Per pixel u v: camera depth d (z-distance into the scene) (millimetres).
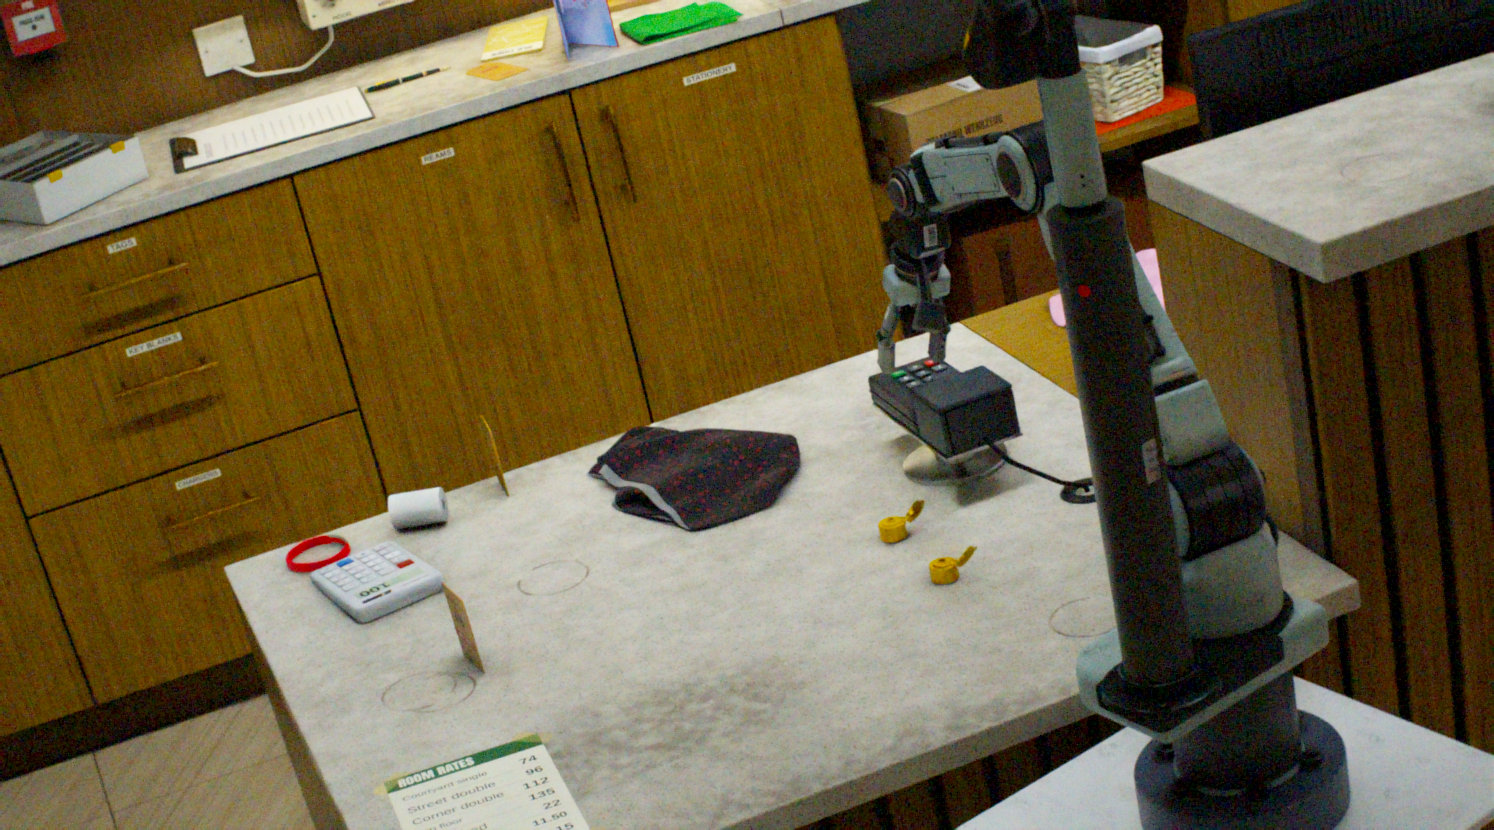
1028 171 1887
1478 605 2342
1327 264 2095
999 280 4326
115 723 4022
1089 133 1636
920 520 2515
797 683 2266
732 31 3928
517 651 2432
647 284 4030
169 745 3987
